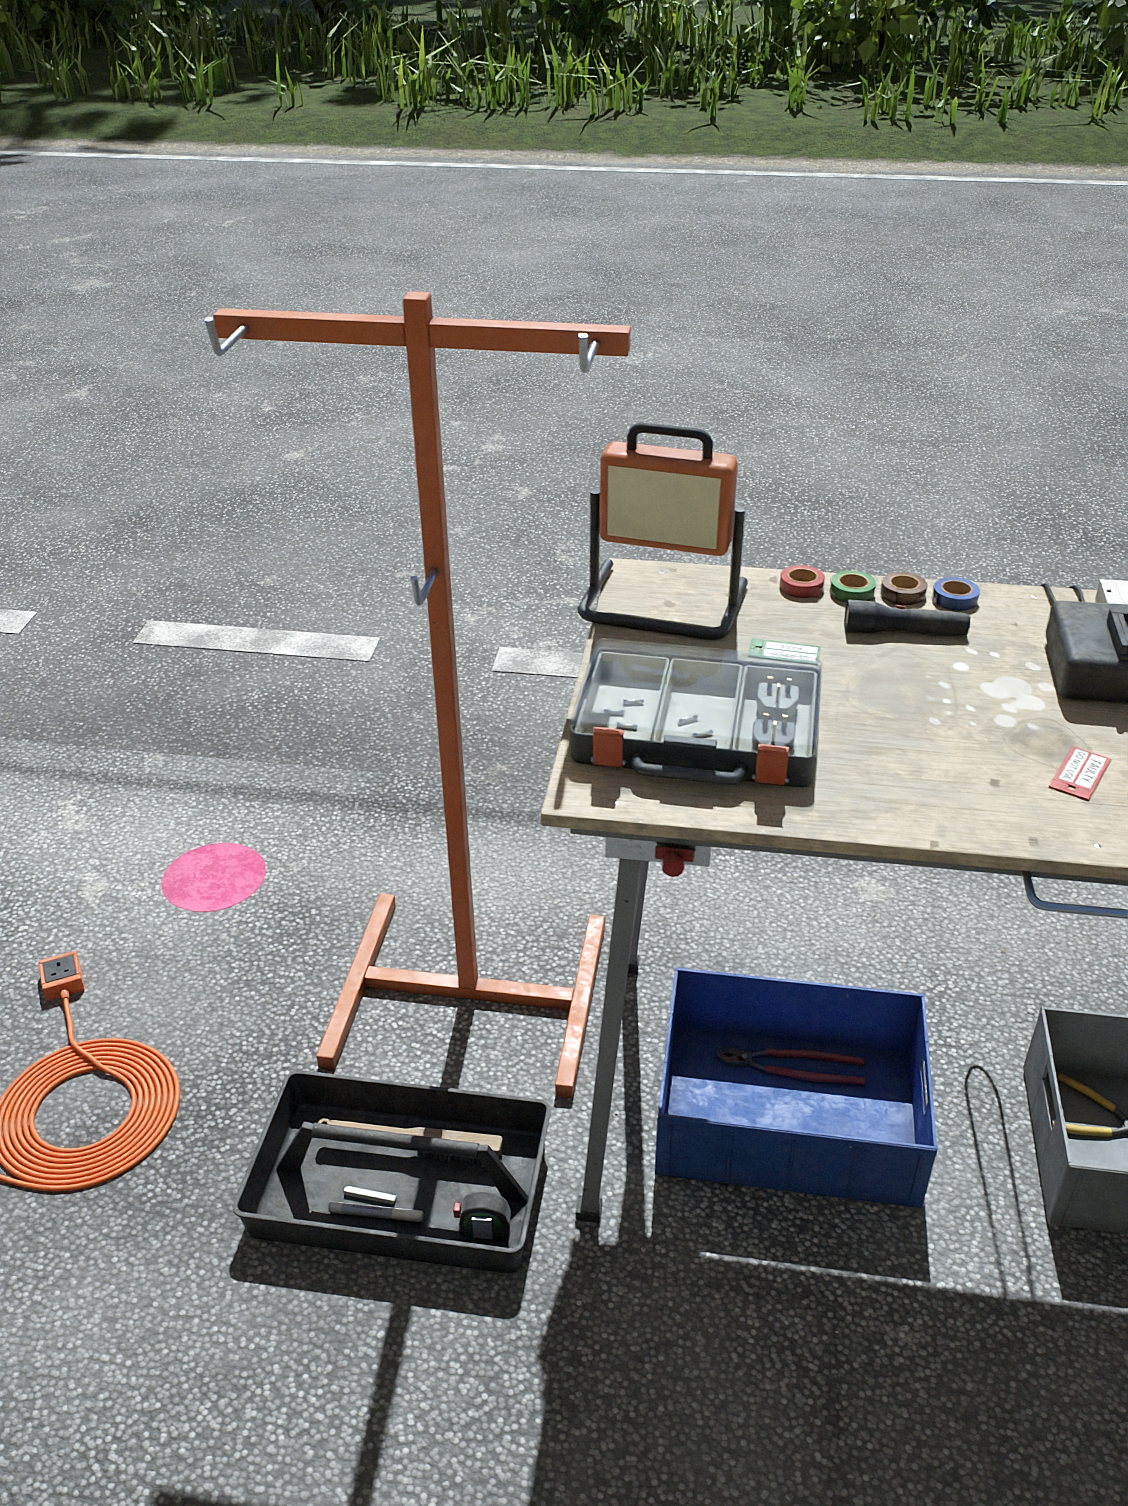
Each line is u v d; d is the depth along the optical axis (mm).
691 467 1679
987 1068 2182
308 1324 1834
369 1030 2262
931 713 1611
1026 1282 1874
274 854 2632
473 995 2306
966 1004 2295
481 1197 1908
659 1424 1719
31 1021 2286
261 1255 1920
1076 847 1409
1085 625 1652
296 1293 1872
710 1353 1795
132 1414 1736
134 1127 2095
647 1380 1766
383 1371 1779
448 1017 2283
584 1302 1856
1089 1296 1856
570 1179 2019
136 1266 1908
